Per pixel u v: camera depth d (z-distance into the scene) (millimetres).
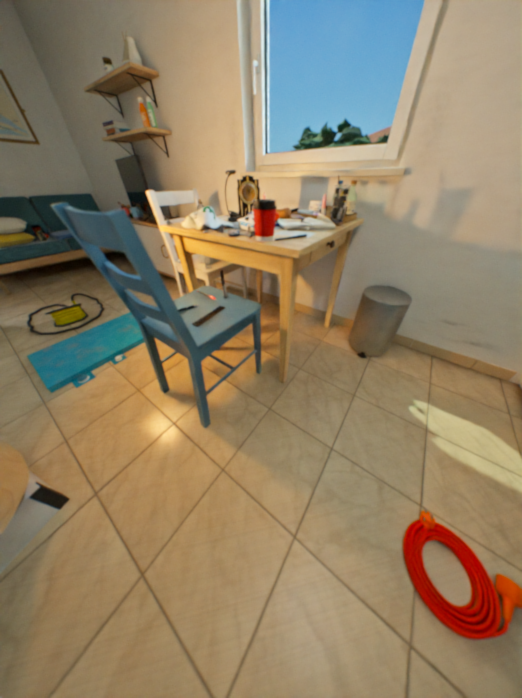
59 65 1998
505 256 923
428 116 853
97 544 643
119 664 483
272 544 640
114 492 750
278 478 782
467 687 458
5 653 495
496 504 715
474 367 1209
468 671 473
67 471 806
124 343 1378
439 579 582
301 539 649
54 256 2239
